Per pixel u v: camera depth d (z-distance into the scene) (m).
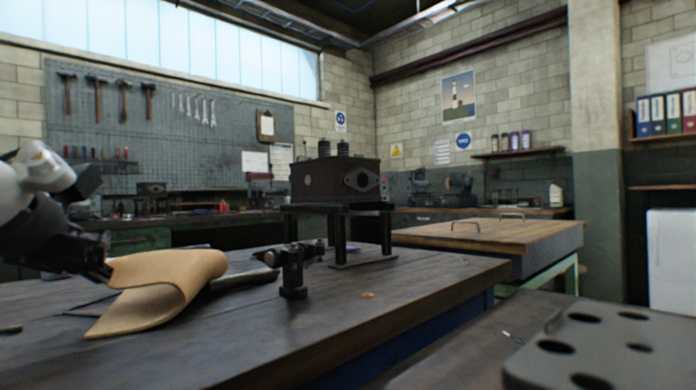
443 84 4.092
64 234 0.375
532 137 3.378
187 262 0.508
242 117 3.437
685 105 2.383
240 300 0.521
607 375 0.162
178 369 0.313
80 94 2.523
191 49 3.220
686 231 2.200
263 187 3.587
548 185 3.281
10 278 2.262
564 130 3.173
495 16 3.621
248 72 3.633
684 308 2.213
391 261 0.789
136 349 0.358
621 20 2.854
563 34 3.164
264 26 3.668
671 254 2.253
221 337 0.383
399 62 4.575
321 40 4.108
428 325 0.582
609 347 0.190
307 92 4.188
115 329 0.403
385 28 4.715
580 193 2.804
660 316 0.233
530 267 0.998
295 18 3.636
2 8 2.339
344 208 0.726
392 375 0.401
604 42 2.669
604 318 0.233
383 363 0.496
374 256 0.828
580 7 2.781
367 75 4.824
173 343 0.370
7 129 2.269
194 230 3.104
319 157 0.839
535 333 0.504
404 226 3.811
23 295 0.585
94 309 0.496
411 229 1.380
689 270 2.193
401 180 4.204
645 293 2.774
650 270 2.332
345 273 0.682
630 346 0.195
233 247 3.364
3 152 2.254
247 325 0.417
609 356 0.180
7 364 0.333
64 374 0.310
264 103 3.618
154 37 2.998
